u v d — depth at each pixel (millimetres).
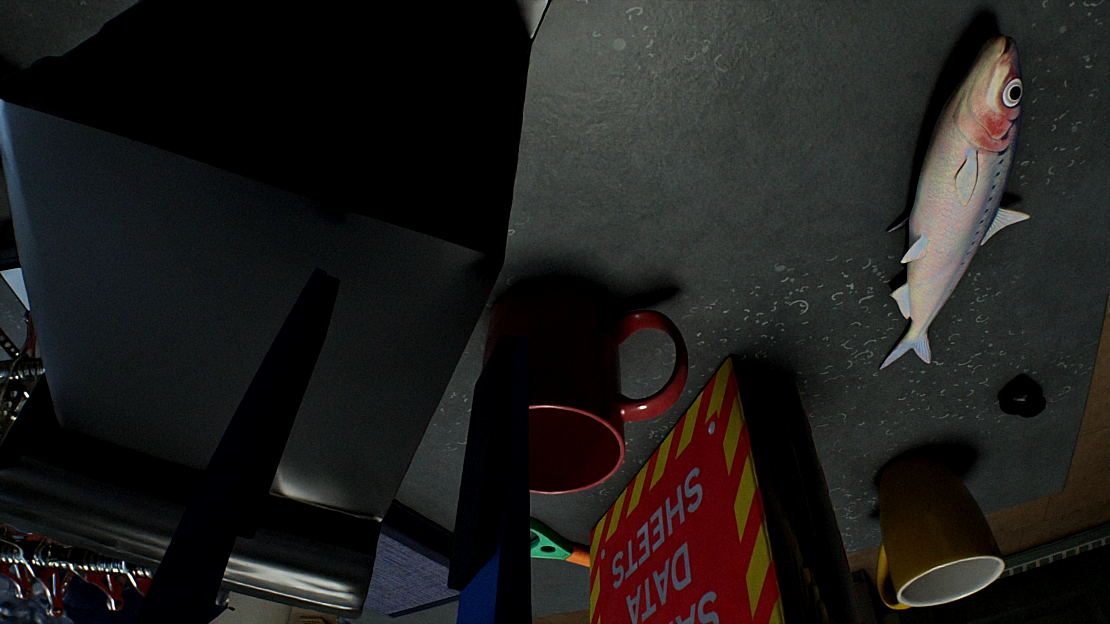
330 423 133
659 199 341
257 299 108
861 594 2311
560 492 360
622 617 465
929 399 455
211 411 131
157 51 99
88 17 263
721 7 270
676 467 450
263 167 92
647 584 441
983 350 419
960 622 2384
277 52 116
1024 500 568
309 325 74
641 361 427
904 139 311
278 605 1751
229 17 118
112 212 94
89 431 137
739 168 327
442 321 112
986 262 365
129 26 102
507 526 67
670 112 306
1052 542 2319
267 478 64
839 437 486
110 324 112
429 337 115
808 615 305
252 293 107
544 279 376
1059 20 260
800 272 374
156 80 94
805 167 325
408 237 100
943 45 275
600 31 279
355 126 107
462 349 118
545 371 323
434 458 508
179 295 107
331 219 97
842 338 411
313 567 150
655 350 420
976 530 430
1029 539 2309
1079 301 385
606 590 509
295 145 97
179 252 100
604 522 557
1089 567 2253
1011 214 321
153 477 143
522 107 142
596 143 319
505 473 72
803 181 331
